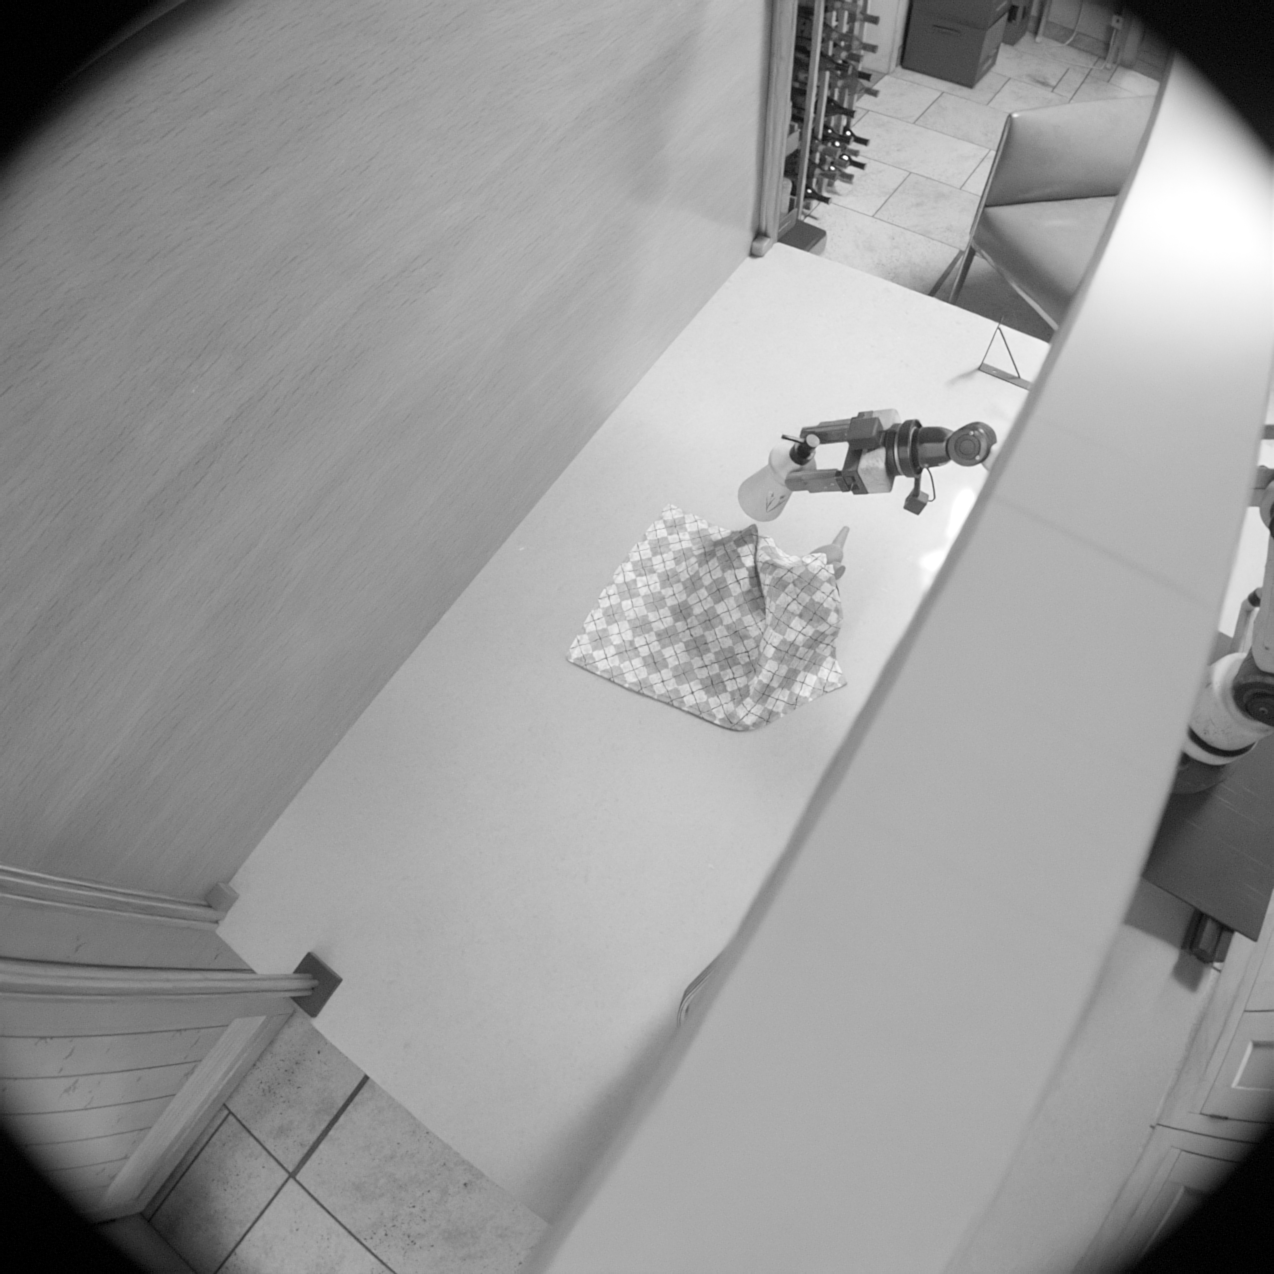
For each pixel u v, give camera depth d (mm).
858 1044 67
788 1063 67
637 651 1022
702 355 1268
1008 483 94
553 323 952
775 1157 63
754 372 1241
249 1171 1433
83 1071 983
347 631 900
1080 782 76
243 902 913
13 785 573
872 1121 64
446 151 653
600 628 1043
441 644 1057
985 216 2000
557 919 877
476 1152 769
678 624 1035
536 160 762
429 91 598
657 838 910
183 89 424
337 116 539
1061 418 98
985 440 740
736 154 1131
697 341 1284
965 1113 64
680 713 981
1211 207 119
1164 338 104
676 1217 62
